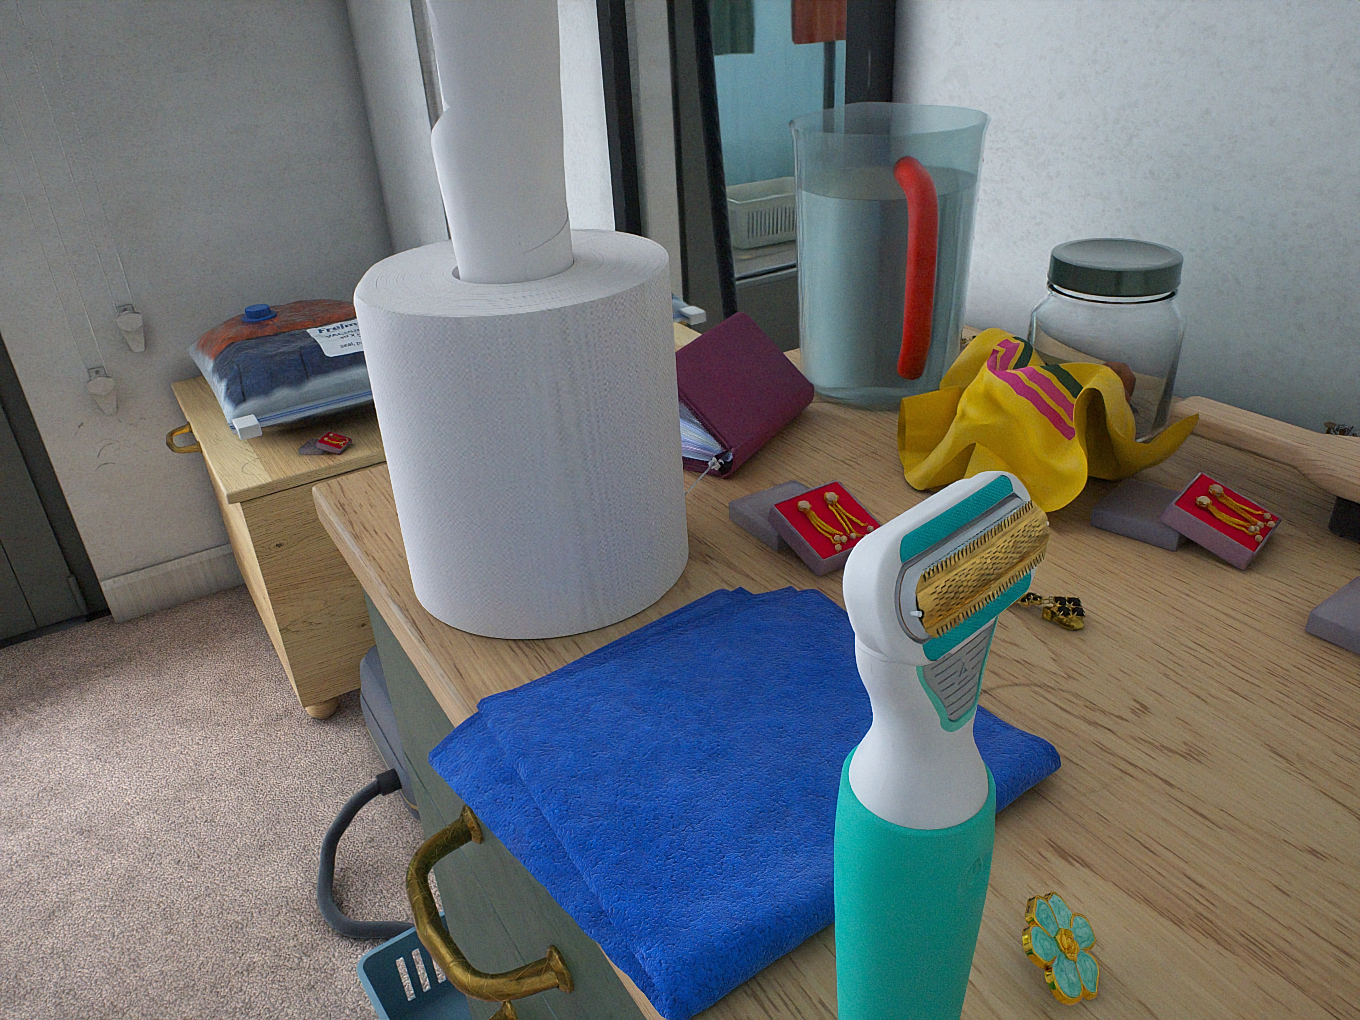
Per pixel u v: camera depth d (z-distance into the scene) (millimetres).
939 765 184
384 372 385
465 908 626
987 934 286
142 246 1788
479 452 380
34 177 1663
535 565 404
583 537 403
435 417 378
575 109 1183
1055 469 476
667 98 982
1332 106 498
